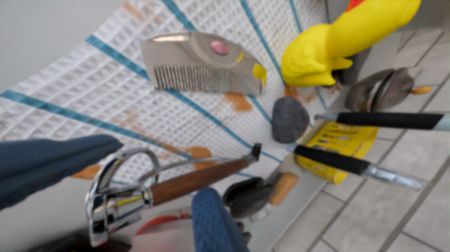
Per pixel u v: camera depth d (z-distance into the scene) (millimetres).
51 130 69
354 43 89
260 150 167
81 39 63
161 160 108
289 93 160
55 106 66
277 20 111
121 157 56
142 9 68
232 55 99
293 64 116
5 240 79
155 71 81
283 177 215
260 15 102
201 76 94
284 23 116
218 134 129
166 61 80
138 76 78
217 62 95
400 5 70
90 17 62
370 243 195
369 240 197
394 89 202
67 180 83
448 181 187
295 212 273
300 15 121
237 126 138
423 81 292
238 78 111
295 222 272
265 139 173
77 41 63
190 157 123
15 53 56
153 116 92
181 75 90
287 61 119
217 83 104
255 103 138
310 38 103
